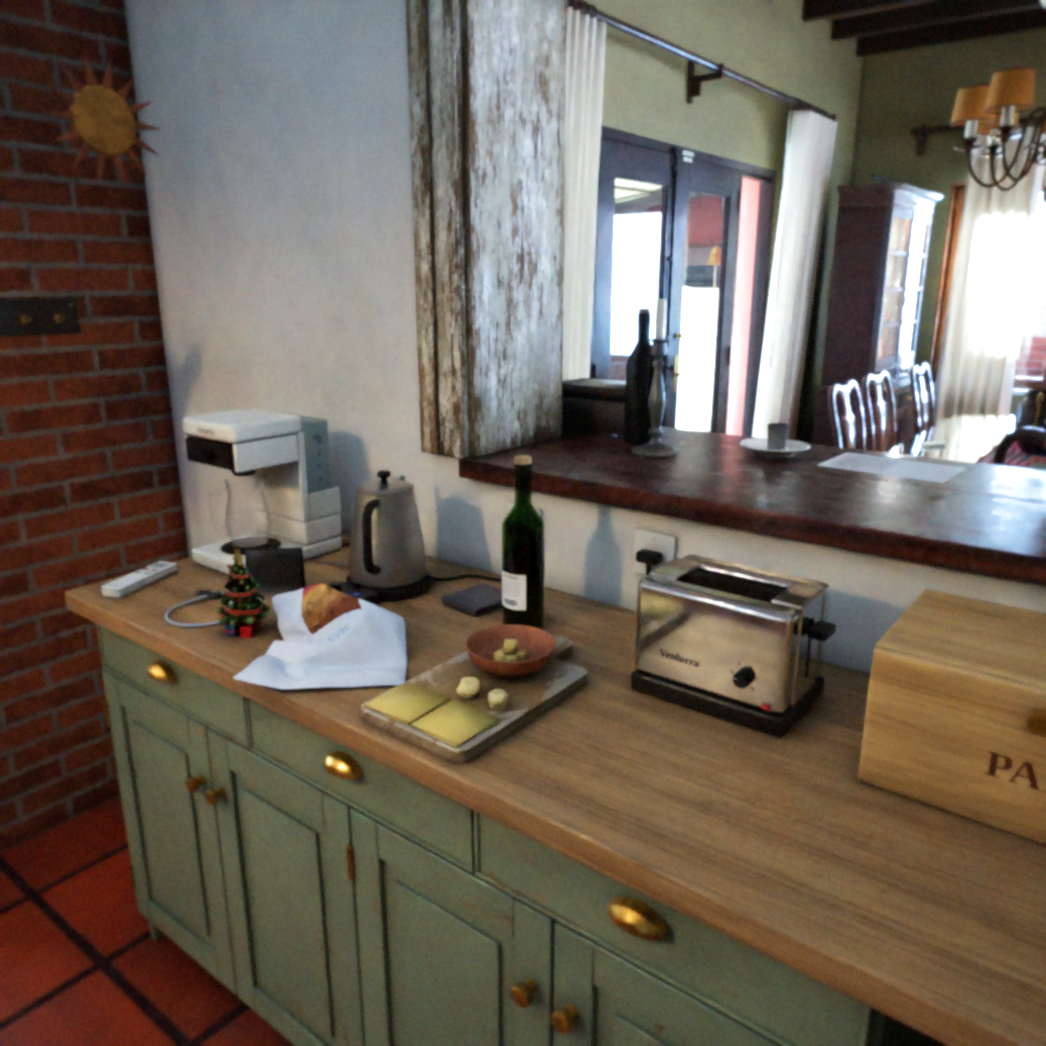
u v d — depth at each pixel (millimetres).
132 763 1799
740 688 1162
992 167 3725
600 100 3463
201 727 1552
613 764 1081
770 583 1238
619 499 1515
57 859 2256
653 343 1731
